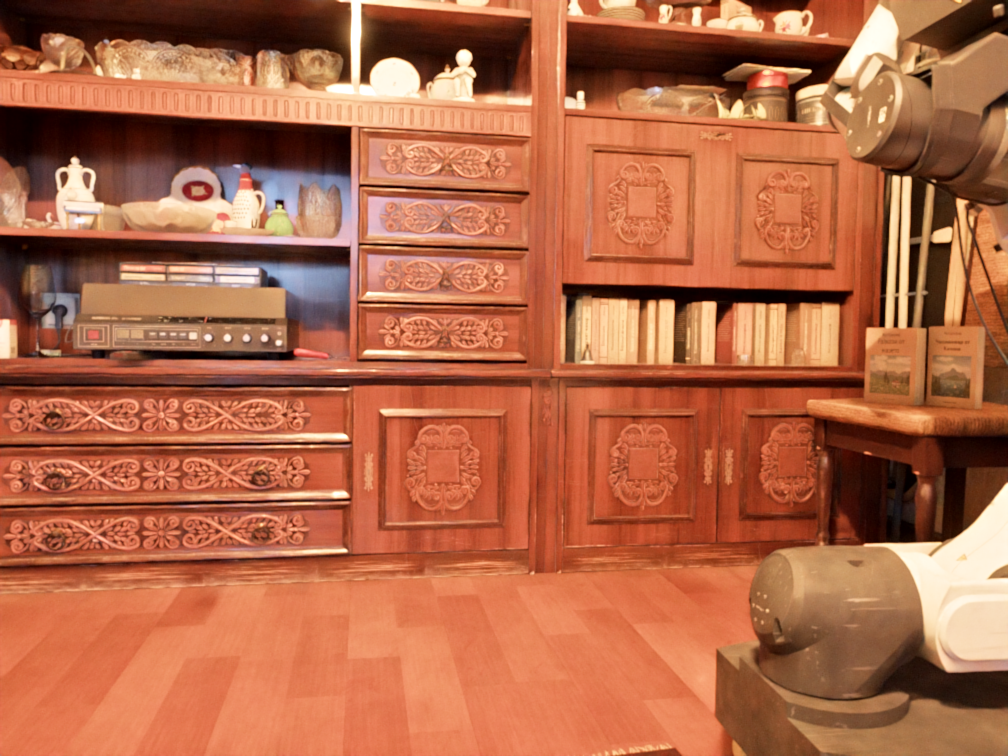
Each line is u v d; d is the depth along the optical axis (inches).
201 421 75.40
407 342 80.74
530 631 66.24
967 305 83.31
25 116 86.33
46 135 87.20
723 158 86.29
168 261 89.99
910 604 38.28
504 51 92.51
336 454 77.79
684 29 85.52
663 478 83.92
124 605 70.97
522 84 87.00
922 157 38.74
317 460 77.50
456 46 91.14
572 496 82.36
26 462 72.87
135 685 55.03
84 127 87.83
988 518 43.23
